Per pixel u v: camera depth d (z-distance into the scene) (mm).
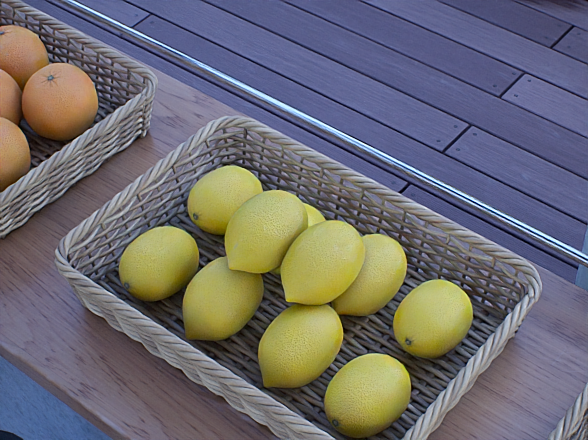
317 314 919
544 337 978
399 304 1000
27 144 1092
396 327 933
